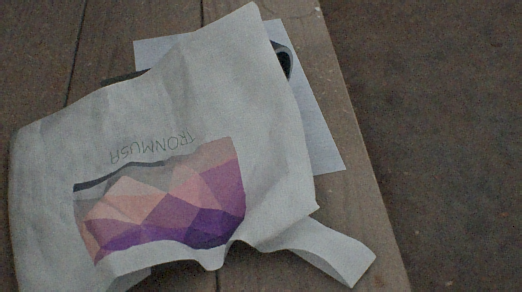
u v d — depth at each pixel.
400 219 1.592
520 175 1.687
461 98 1.931
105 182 0.552
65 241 0.512
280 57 0.622
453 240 1.537
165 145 0.592
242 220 0.547
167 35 0.790
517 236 1.539
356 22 2.265
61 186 0.559
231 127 0.573
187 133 0.588
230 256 0.536
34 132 0.614
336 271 0.519
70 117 0.619
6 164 0.629
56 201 0.541
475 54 2.095
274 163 0.560
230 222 0.558
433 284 1.448
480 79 1.996
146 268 0.507
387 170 1.719
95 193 0.535
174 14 0.826
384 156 1.759
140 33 0.796
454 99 1.929
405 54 2.111
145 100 0.622
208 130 0.570
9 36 0.802
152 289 0.515
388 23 2.253
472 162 1.729
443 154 1.756
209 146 0.565
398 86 1.986
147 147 0.589
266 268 0.525
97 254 0.492
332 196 0.581
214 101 0.576
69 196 0.544
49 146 0.597
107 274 0.482
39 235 0.518
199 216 0.554
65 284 0.508
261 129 0.581
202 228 0.551
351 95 1.962
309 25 0.794
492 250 1.511
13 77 0.737
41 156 0.589
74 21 0.822
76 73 0.738
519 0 2.332
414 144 1.790
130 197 0.533
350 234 0.548
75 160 0.585
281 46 0.586
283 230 0.515
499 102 1.911
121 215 0.510
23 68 0.749
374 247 0.537
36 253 0.512
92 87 0.717
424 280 1.457
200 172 0.559
